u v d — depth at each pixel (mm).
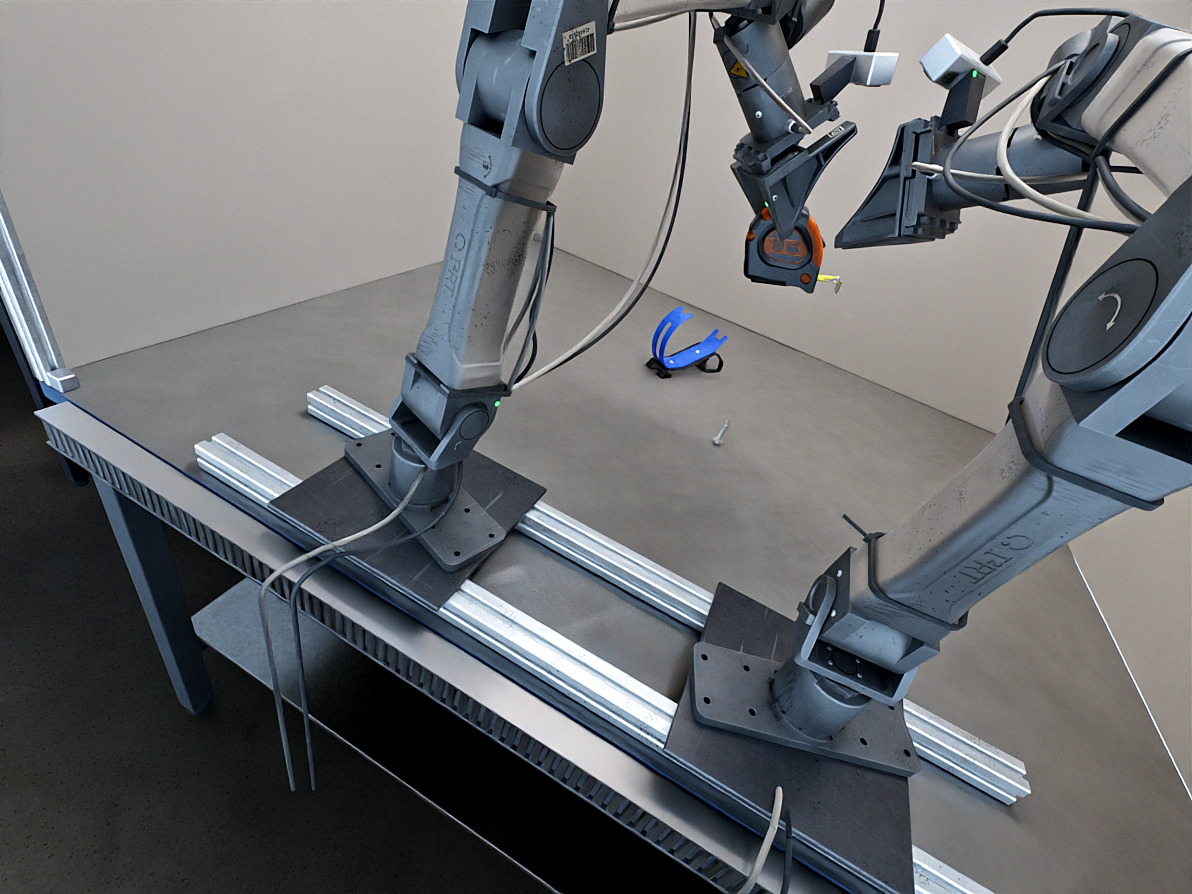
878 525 791
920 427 1114
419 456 489
